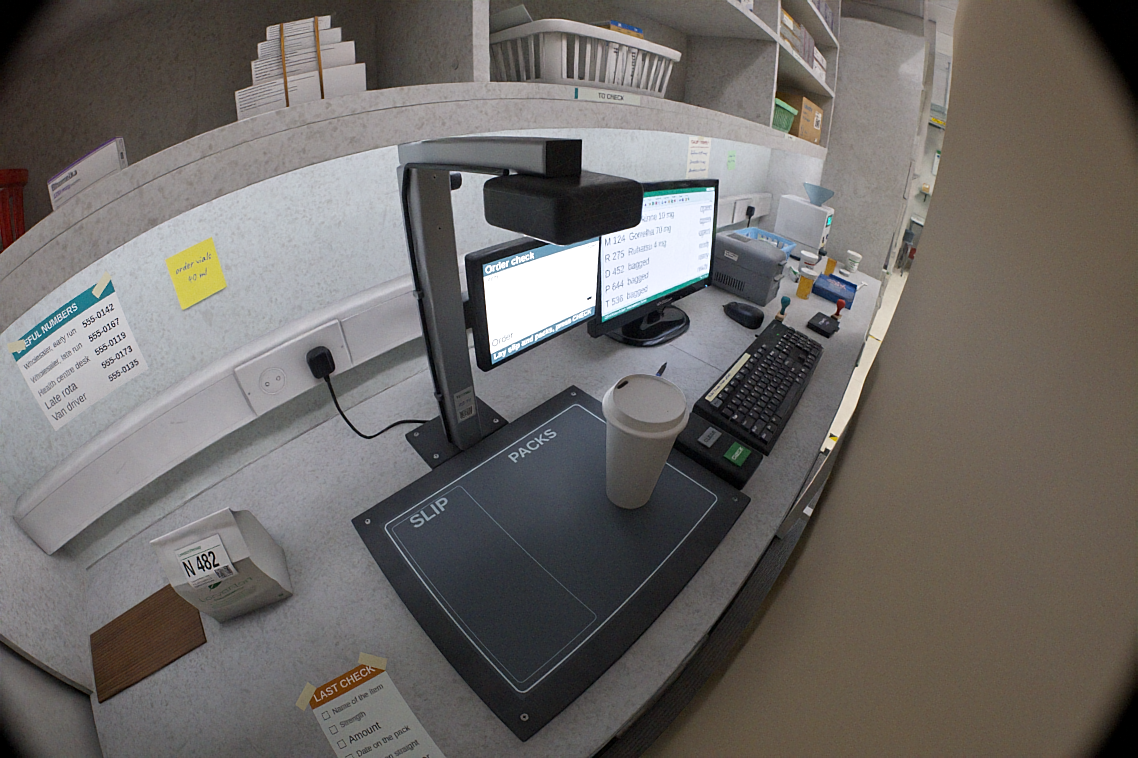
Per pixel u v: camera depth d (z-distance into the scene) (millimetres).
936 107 2937
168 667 253
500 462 556
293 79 234
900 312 663
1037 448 64
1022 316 97
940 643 70
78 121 127
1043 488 53
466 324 482
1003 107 114
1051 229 68
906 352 423
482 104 313
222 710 242
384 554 435
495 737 288
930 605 92
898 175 1041
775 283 974
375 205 519
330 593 395
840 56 928
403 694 314
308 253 480
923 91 769
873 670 100
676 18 599
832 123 1140
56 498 226
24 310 91
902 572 135
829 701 114
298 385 509
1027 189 92
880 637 115
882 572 161
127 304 297
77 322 238
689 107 516
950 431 160
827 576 270
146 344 340
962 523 100
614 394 425
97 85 122
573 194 200
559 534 468
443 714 303
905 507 182
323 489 517
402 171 344
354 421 631
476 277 432
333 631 358
